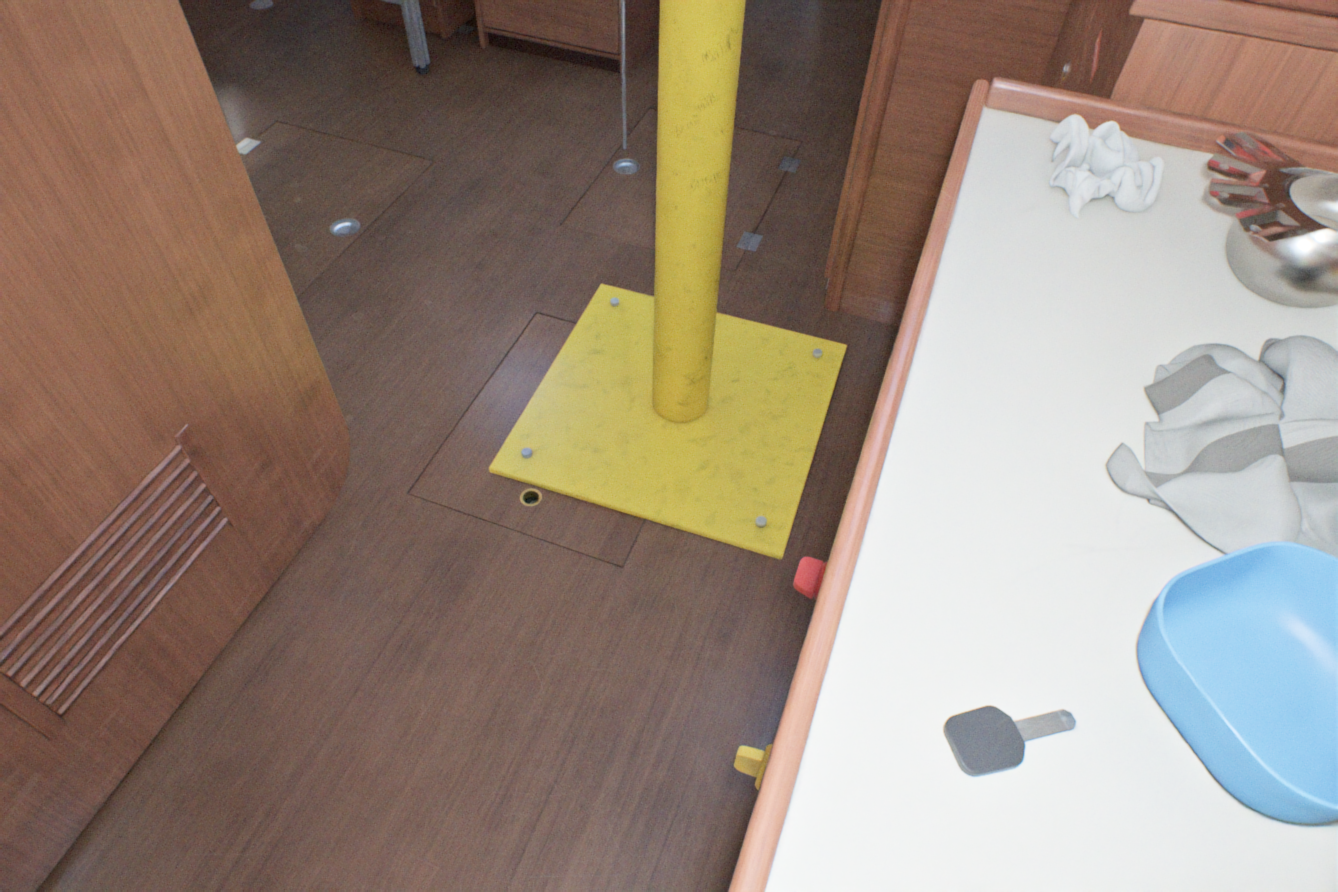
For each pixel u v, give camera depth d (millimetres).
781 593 1372
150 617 1112
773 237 1955
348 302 1779
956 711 357
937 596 391
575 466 1507
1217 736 316
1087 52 872
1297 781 335
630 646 1307
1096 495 430
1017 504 425
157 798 1150
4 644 919
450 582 1369
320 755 1191
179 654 1185
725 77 1084
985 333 503
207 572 1191
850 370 1692
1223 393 426
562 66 2425
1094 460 444
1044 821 330
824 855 320
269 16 2569
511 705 1243
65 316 874
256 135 2163
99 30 821
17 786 990
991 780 339
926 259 517
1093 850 323
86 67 819
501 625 1324
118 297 927
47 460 903
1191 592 366
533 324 1753
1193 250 558
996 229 567
